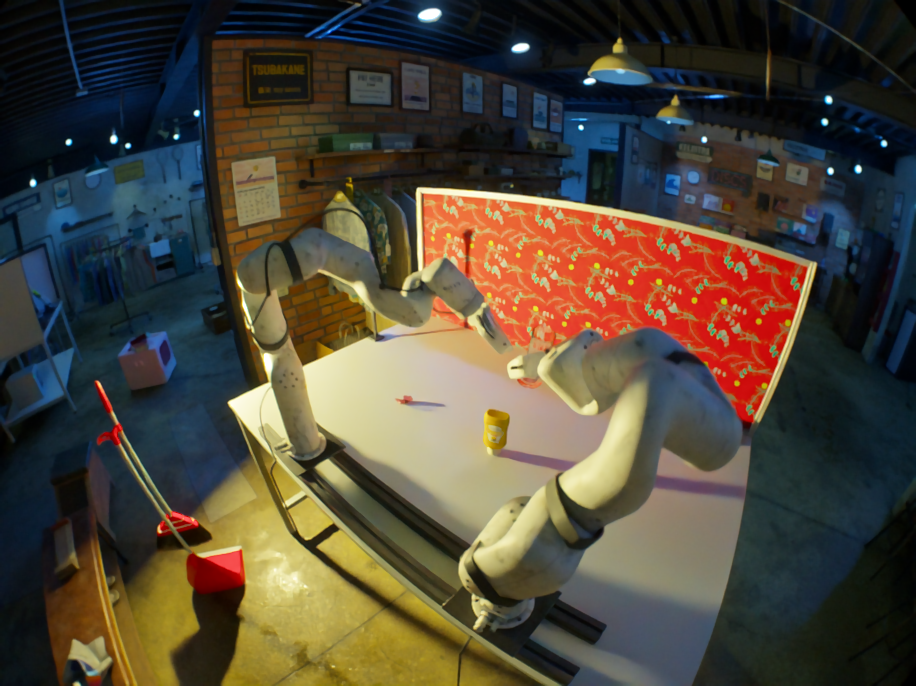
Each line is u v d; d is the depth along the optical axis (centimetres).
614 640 58.1
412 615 137.5
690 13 157.5
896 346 270.4
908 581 76.0
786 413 242.6
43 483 161.8
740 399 109.5
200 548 155.0
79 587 81.3
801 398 258.5
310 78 200.5
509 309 166.8
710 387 41.6
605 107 537.7
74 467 141.9
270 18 188.3
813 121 276.4
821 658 74.5
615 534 82.8
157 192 536.9
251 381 254.1
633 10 177.8
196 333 386.9
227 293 223.1
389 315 78.7
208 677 95.8
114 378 295.8
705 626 55.7
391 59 237.2
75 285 463.7
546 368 69.5
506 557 38.3
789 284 86.2
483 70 304.8
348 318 299.6
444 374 151.0
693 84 331.7
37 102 138.4
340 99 223.3
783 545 140.3
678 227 104.8
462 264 175.0
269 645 116.7
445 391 140.7
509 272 159.4
